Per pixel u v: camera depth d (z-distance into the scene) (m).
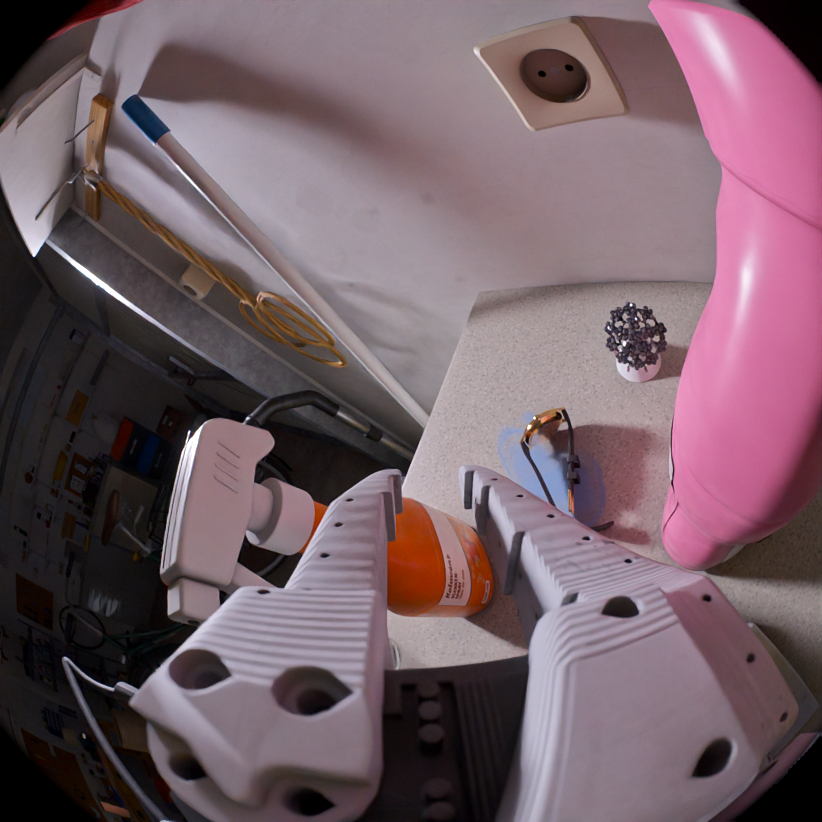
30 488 1.894
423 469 0.345
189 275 0.598
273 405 0.801
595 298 0.312
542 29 0.093
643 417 0.238
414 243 0.381
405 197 0.318
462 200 0.298
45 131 0.134
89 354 2.436
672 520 0.137
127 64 0.133
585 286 0.325
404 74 0.183
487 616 0.240
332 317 0.477
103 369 2.402
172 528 0.106
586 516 0.234
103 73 0.127
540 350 0.326
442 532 0.225
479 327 0.389
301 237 0.436
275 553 1.814
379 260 0.433
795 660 0.065
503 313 0.377
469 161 0.252
